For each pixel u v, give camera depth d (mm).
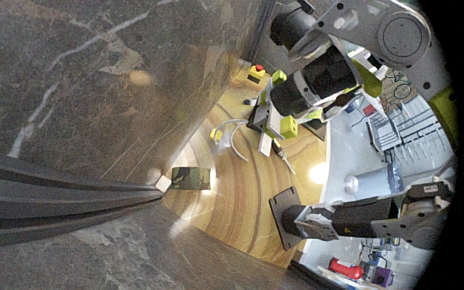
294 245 276
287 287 129
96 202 83
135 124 143
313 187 363
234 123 464
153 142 209
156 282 72
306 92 124
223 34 203
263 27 393
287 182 375
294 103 142
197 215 337
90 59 59
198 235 261
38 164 52
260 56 550
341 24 64
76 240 60
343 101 263
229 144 430
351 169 1224
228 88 539
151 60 109
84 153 92
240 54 411
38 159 51
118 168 152
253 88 548
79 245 58
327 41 87
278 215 323
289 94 147
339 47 67
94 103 81
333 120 1597
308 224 207
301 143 438
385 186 579
